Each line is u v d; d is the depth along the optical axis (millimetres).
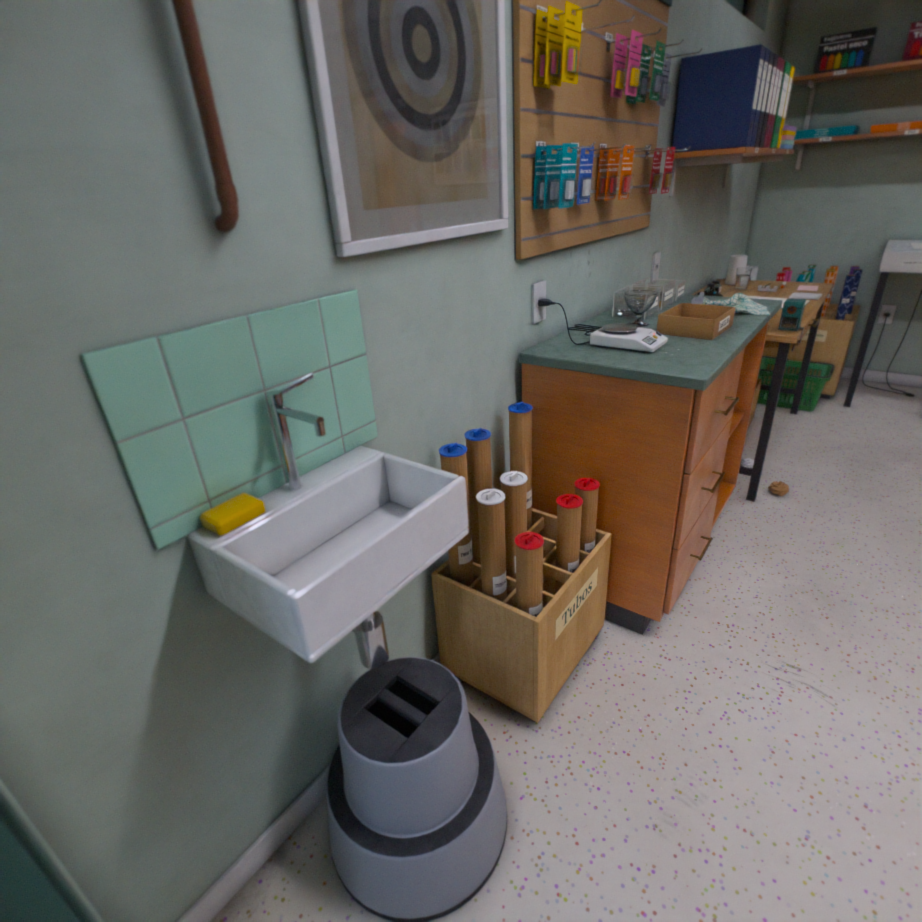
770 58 2049
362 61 949
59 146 653
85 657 817
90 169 683
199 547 887
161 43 713
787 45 3274
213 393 875
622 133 1801
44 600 755
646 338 1542
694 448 1431
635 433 1489
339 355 1067
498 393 1594
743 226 3586
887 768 1342
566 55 1286
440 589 1493
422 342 1269
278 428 954
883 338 3561
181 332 812
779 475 2638
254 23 801
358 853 1072
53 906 526
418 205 1140
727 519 2332
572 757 1414
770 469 2695
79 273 699
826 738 1421
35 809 810
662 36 1875
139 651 884
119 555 823
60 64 637
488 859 1156
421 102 1080
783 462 2751
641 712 1520
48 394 702
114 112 689
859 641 1701
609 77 1644
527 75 1319
